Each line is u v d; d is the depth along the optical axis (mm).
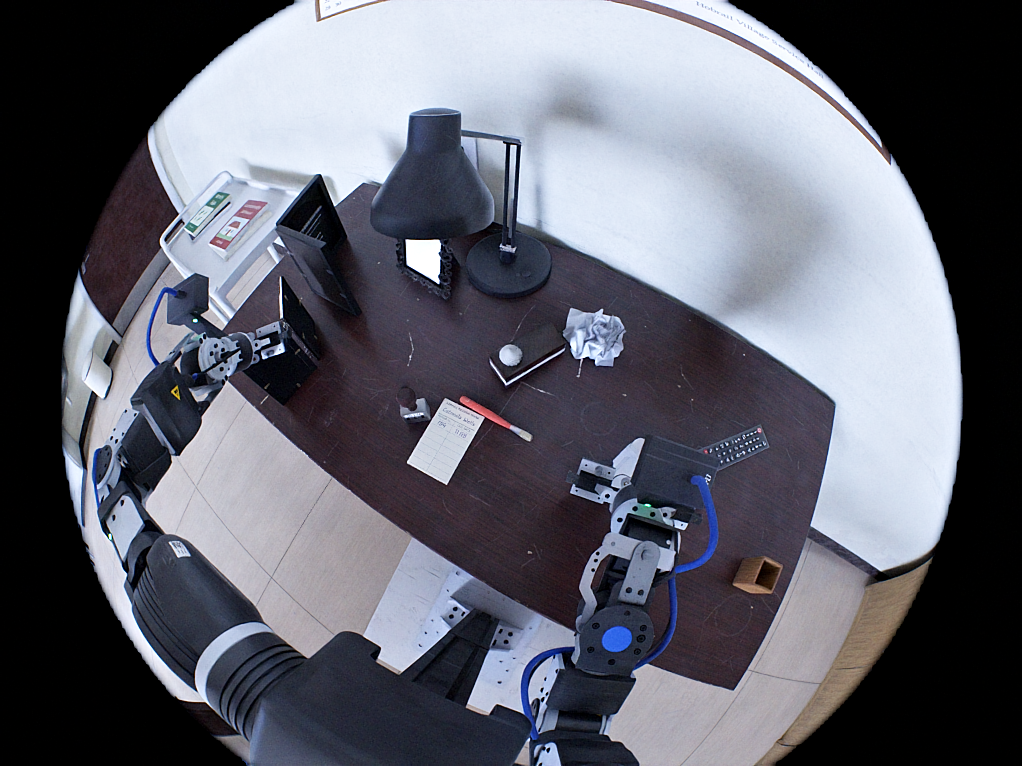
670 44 313
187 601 136
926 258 236
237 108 807
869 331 472
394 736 120
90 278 1074
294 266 819
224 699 102
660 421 652
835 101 186
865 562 1036
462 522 596
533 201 749
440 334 726
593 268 782
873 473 706
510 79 502
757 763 701
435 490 616
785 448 623
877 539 877
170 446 314
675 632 513
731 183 470
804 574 1157
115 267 1388
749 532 568
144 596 120
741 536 567
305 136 866
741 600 522
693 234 602
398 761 98
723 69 303
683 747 904
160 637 107
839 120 223
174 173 1527
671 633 315
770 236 500
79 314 1050
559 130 563
